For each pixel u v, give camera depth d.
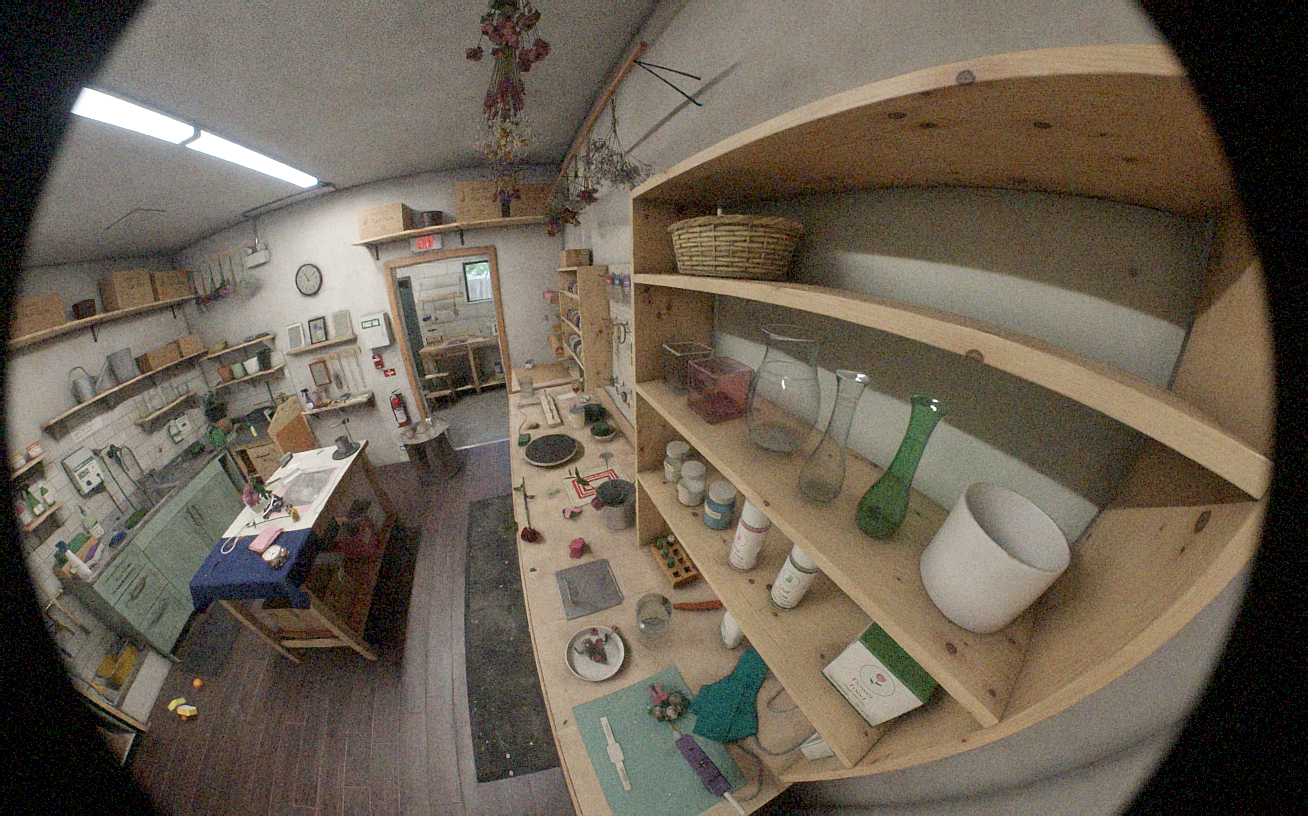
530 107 1.308
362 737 0.629
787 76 0.373
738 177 0.396
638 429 0.820
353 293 2.051
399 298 2.339
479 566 1.789
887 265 0.345
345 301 2.038
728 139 0.289
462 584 1.641
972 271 0.234
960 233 0.234
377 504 1.723
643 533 1.011
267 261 1.483
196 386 1.269
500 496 2.475
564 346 2.336
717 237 0.424
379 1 0.306
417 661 1.105
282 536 0.826
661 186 0.476
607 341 1.668
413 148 1.446
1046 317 0.162
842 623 0.416
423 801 0.477
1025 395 0.198
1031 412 0.192
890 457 0.395
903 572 0.238
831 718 0.270
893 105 0.128
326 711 0.655
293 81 0.413
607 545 1.048
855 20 0.211
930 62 0.166
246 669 0.576
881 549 0.273
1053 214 0.123
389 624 1.258
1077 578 0.095
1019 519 0.176
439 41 0.599
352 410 2.408
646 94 0.834
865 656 0.269
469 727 0.861
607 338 1.661
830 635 0.400
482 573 1.741
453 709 0.924
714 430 0.543
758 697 0.537
